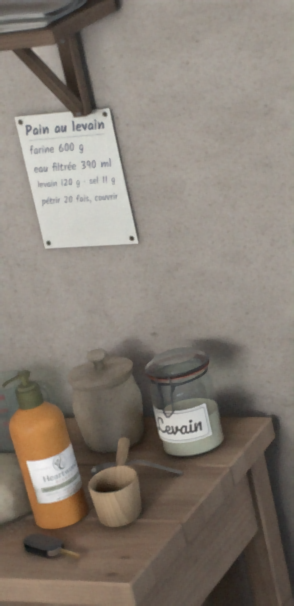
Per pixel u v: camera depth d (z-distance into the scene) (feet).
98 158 9.075
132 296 9.332
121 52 8.815
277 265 8.897
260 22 8.440
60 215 9.303
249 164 8.749
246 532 9.071
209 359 9.278
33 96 9.123
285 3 8.350
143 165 9.004
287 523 9.460
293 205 8.733
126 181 9.081
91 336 9.537
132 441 9.128
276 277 8.925
